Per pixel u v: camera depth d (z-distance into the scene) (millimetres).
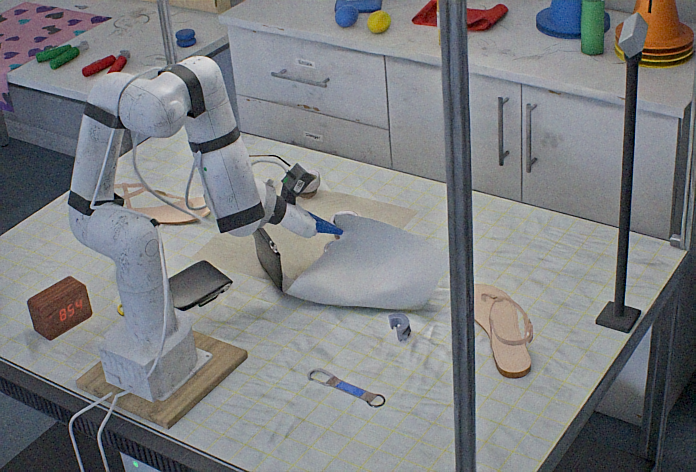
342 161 2407
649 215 2316
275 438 1693
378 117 2622
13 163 4150
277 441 1687
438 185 2290
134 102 1640
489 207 2203
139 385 1676
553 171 2407
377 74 2561
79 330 1965
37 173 4064
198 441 1700
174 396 1768
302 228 1866
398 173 2345
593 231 2102
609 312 1868
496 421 1685
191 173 1740
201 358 1837
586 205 2399
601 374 1754
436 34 2529
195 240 2187
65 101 4039
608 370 1761
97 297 2048
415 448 1651
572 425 1664
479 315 1896
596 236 2087
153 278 1708
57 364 1887
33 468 2400
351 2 2685
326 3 2749
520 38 2476
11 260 2180
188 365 1797
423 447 1651
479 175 2532
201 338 1892
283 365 1841
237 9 2765
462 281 1205
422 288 1906
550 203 2453
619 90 2222
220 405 1767
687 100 2165
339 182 2332
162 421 1722
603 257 2027
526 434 1655
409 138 2599
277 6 2759
